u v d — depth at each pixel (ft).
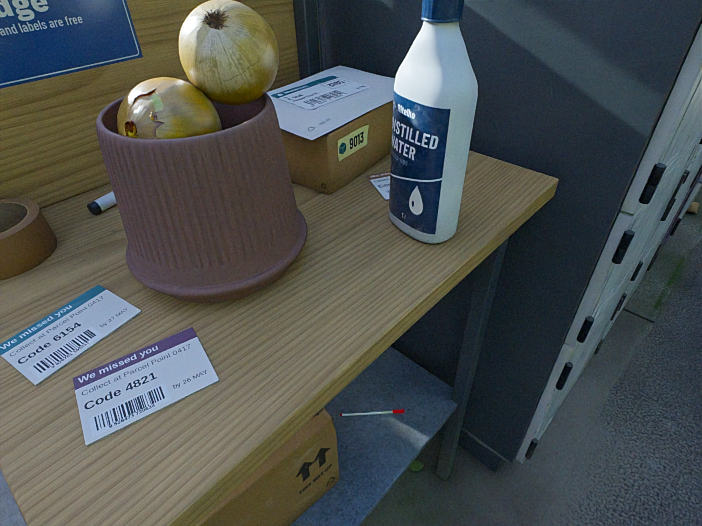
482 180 2.139
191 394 1.239
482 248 1.747
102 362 1.337
